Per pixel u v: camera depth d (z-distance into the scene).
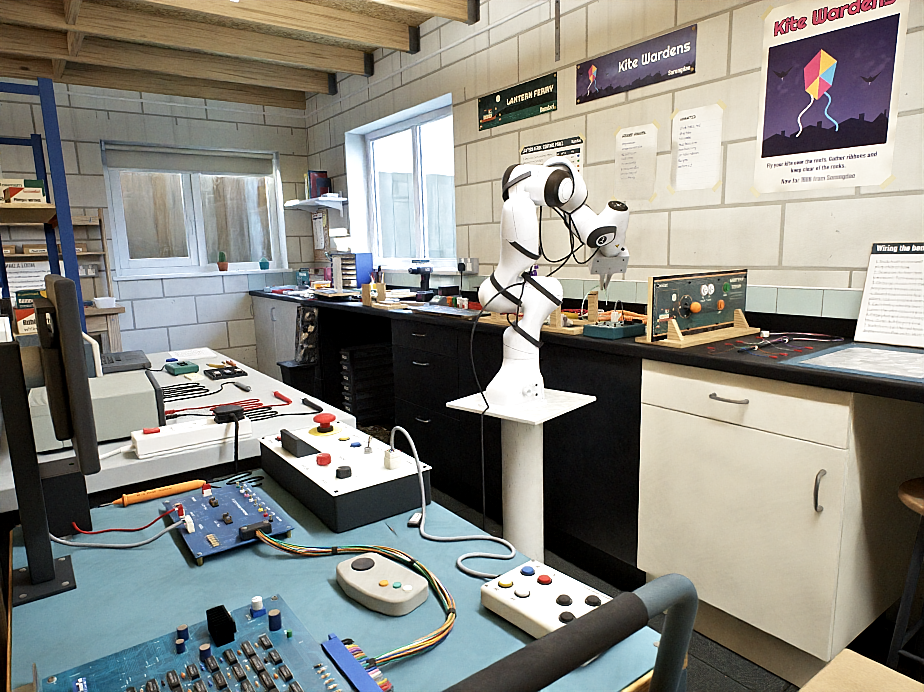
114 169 4.445
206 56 4.067
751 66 2.091
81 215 4.297
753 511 1.669
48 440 1.039
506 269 1.771
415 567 0.712
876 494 1.610
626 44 2.488
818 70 1.923
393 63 3.924
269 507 0.869
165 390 1.513
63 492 0.817
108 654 0.581
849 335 1.935
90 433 0.614
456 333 2.717
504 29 3.052
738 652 1.819
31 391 1.133
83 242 4.324
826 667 0.479
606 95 2.593
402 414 3.216
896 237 1.812
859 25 1.818
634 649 0.566
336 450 0.971
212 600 0.666
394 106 3.975
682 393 1.805
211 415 1.245
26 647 0.594
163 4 2.871
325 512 0.832
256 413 1.275
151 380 1.193
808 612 1.580
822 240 1.978
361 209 4.753
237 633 0.585
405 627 0.609
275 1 3.163
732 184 2.199
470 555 0.739
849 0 1.830
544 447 2.335
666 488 1.896
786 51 1.992
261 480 1.009
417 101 3.753
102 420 1.079
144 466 1.005
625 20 2.475
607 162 2.641
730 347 1.824
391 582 0.656
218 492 0.929
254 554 0.764
